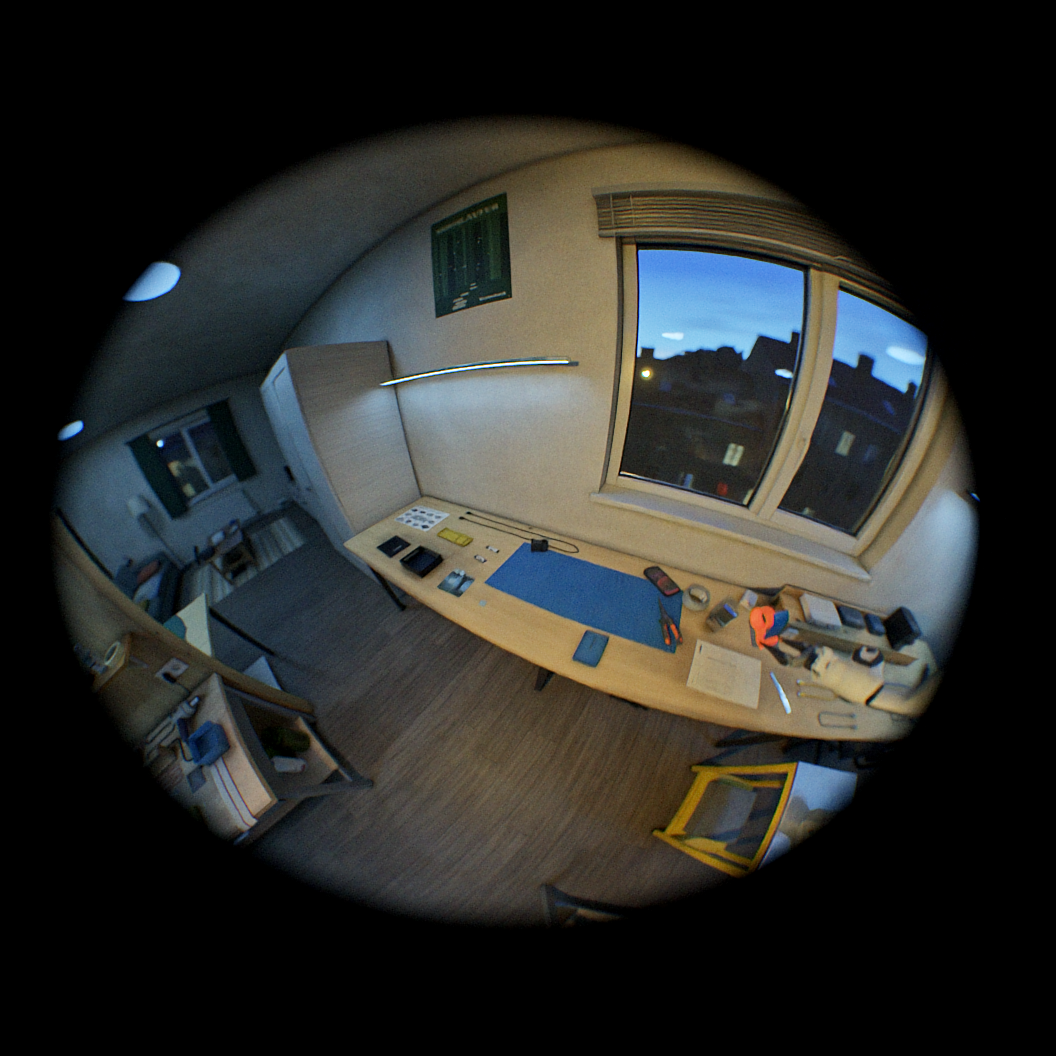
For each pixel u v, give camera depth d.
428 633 1.545
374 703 1.059
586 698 1.117
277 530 2.732
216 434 2.001
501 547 1.167
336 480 1.128
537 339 0.717
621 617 0.791
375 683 1.179
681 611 0.776
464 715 1.052
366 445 1.214
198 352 0.760
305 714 0.833
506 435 1.059
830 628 0.438
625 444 0.947
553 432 0.936
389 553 1.134
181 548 1.850
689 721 0.863
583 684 1.198
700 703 0.466
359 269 0.734
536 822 0.498
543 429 0.950
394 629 1.558
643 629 0.736
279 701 0.726
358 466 1.219
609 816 0.482
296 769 0.458
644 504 0.908
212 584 1.700
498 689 1.201
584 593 0.903
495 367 0.870
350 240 0.480
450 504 1.550
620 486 1.048
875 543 0.378
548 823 0.489
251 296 0.559
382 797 0.555
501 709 1.089
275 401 0.997
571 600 0.878
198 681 0.372
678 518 0.825
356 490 1.258
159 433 1.186
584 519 1.115
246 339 1.084
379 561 1.091
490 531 1.282
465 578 0.988
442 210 0.394
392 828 0.400
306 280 0.696
